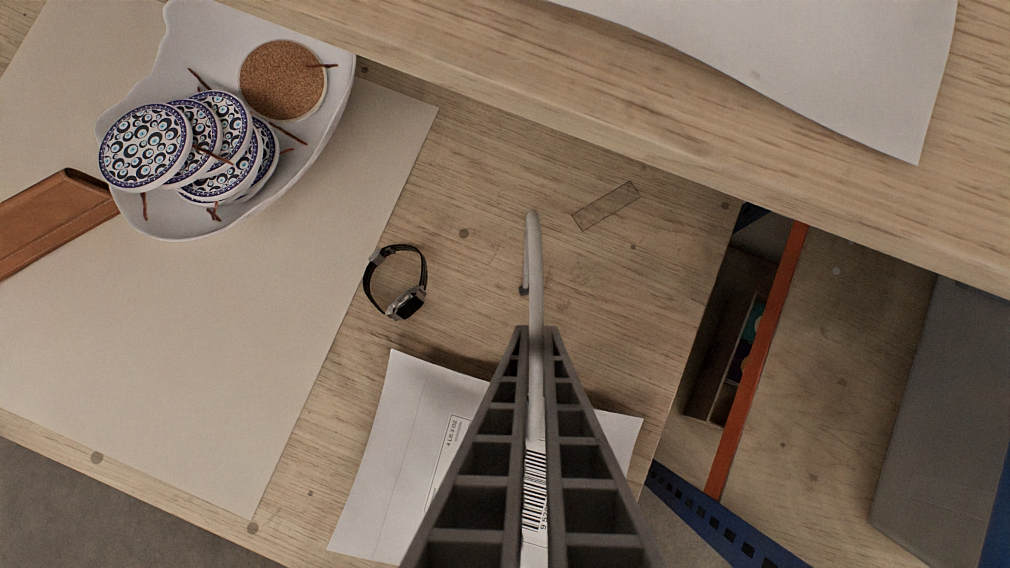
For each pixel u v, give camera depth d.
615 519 0.092
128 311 0.615
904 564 0.518
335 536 0.525
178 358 0.606
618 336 0.605
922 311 0.557
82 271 0.624
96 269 0.624
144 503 1.443
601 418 0.554
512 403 0.118
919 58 0.152
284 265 0.622
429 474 0.507
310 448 0.590
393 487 0.514
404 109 0.651
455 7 0.165
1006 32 0.162
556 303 0.612
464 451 0.100
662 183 0.633
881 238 0.159
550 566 0.076
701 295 0.611
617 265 0.618
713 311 0.983
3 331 0.614
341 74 0.623
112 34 0.672
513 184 0.635
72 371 0.605
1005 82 0.159
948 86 0.159
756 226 0.896
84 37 0.672
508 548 0.077
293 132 0.639
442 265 0.621
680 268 0.617
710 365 0.921
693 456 0.943
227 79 0.636
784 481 0.532
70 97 0.659
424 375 0.556
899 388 0.545
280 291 0.617
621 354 0.602
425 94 0.655
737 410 0.566
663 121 0.158
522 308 0.611
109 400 0.599
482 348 0.605
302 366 0.603
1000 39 0.161
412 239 0.626
